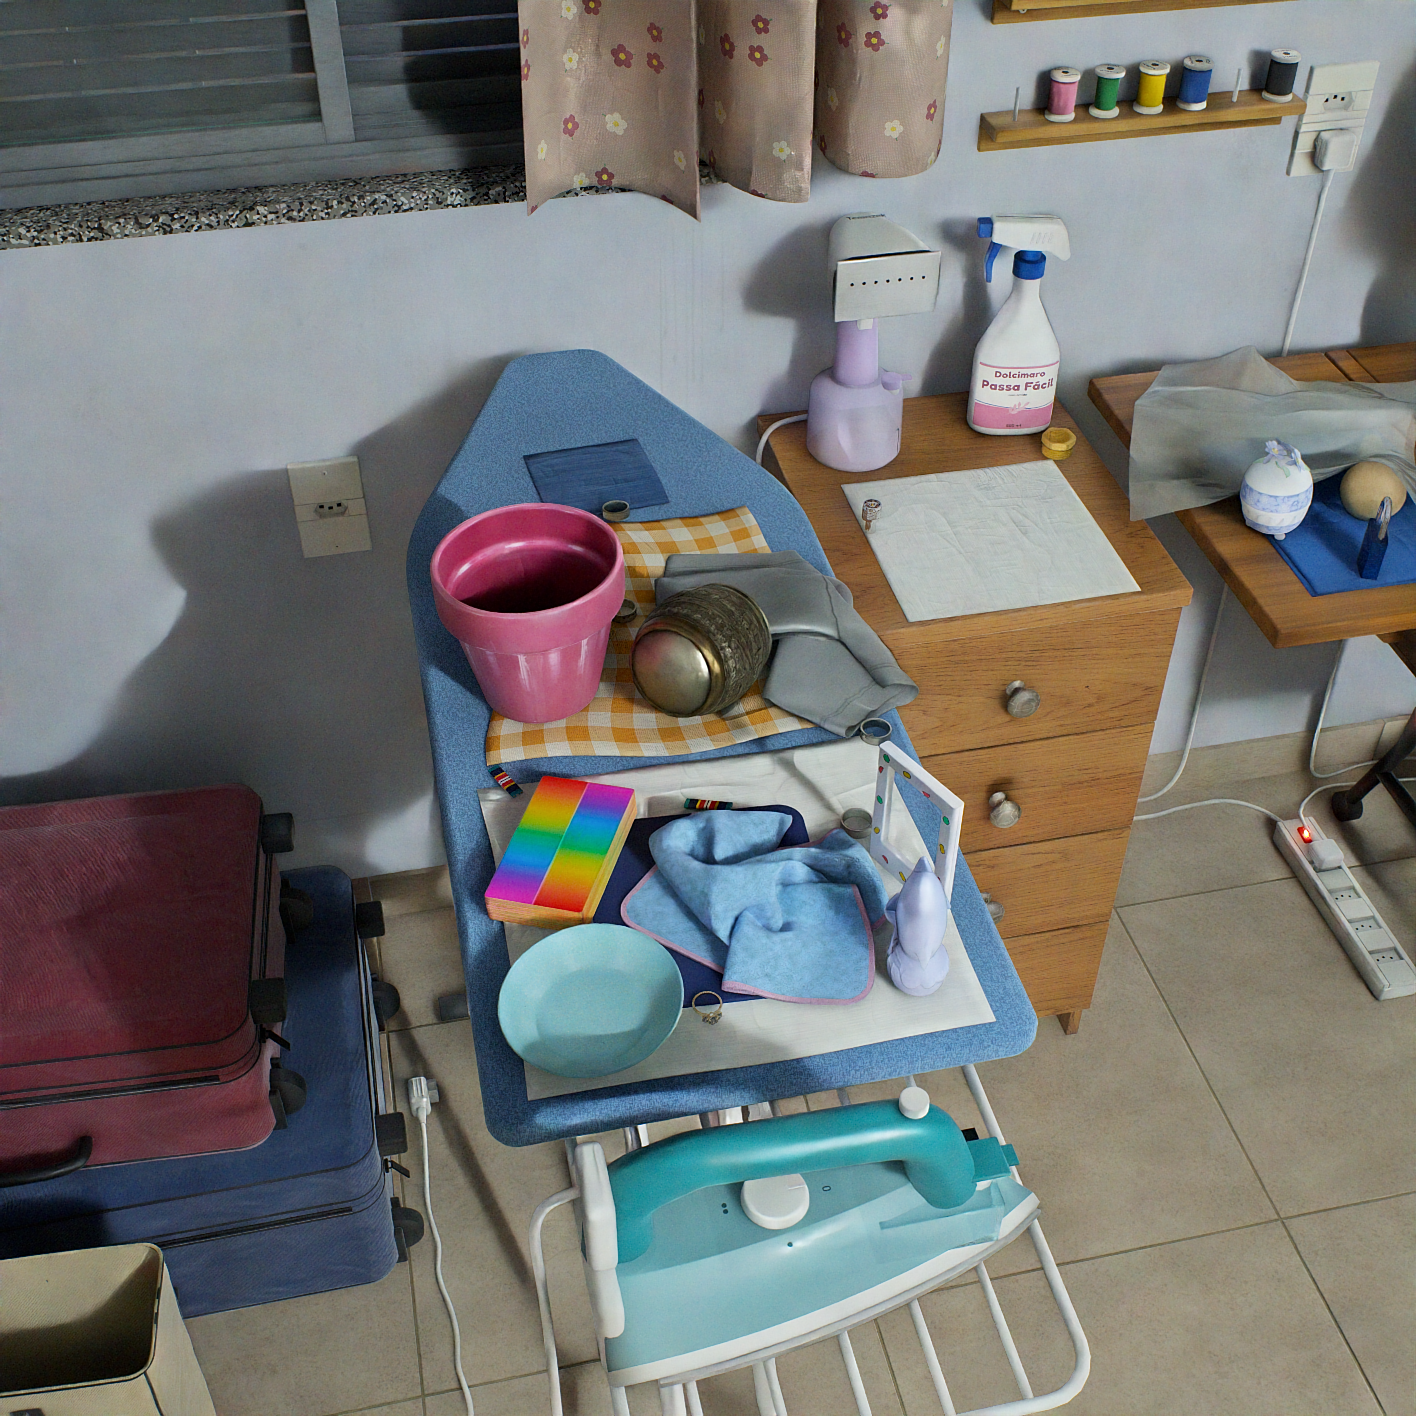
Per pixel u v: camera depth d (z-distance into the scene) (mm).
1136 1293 1898
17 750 2010
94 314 1688
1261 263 1949
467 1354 1842
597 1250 900
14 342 1689
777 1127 907
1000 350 1819
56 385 1727
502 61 1736
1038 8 1688
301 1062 1824
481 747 1296
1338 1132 2058
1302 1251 1937
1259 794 2495
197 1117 1671
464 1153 2032
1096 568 1701
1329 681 2346
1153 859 2397
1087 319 1946
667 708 1290
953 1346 1851
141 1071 1614
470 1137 2049
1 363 1700
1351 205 1925
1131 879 2368
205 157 1639
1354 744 2521
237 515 1870
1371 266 1985
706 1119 1077
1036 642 1683
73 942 1659
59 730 2005
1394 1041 2160
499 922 1164
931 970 1098
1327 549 1656
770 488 1560
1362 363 1927
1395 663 2439
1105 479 1822
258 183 1660
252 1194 1740
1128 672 1739
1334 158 1838
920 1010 1106
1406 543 1664
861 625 1370
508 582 1338
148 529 1857
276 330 1741
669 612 1270
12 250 1630
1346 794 2427
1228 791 2500
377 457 1862
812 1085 1080
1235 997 2212
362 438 1842
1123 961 2257
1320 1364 1836
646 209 1743
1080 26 1718
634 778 1269
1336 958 2262
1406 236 1968
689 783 1265
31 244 1605
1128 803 1871
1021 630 1669
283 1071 1728
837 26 1585
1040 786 1822
